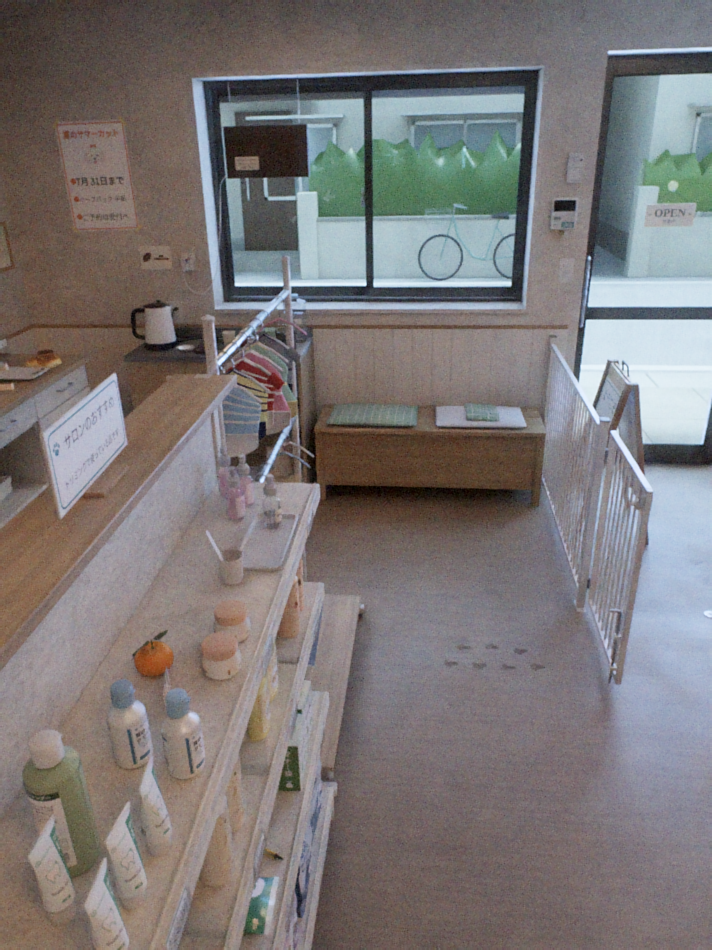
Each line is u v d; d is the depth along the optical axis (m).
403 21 3.280
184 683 1.012
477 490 3.962
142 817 0.737
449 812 2.062
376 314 3.846
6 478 3.108
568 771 2.186
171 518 1.336
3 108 3.611
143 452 1.160
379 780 2.171
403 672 2.612
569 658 2.662
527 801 2.090
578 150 3.423
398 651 2.721
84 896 0.726
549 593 3.047
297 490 1.572
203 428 1.514
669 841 1.962
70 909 0.698
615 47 3.237
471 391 3.966
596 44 3.240
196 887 1.011
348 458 3.785
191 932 0.953
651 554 3.314
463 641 2.767
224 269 4.000
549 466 3.792
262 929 1.269
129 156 3.643
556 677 2.570
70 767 0.707
